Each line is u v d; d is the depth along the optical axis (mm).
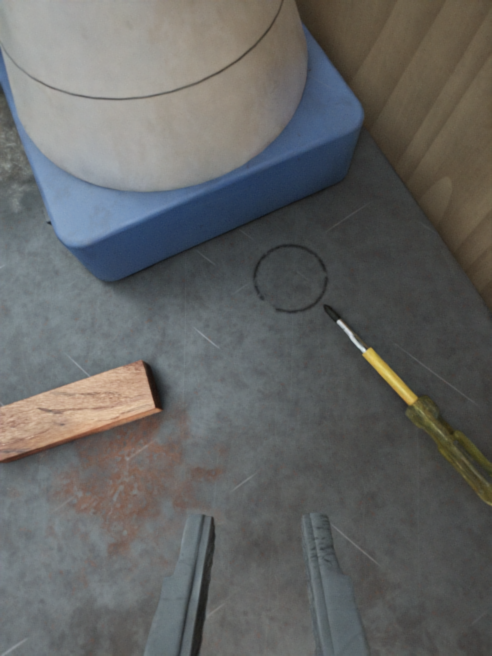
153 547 303
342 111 313
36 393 338
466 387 326
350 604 135
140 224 298
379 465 313
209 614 290
